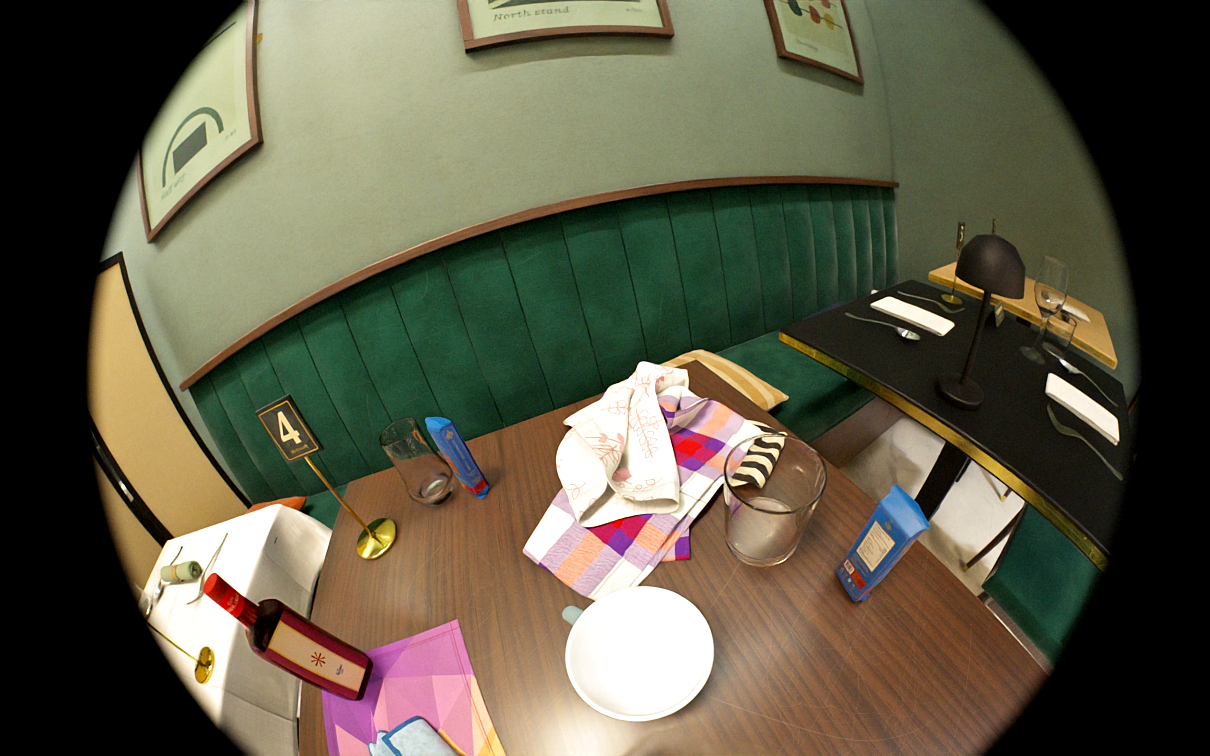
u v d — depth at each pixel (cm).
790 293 116.4
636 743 14.0
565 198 84.2
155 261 32.2
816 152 101.7
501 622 23.8
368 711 14.4
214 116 26.6
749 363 103.7
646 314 100.0
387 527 33.7
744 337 115.5
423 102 58.2
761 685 16.0
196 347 52.2
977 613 12.1
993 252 20.8
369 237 69.2
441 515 35.9
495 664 20.3
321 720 11.9
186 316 46.8
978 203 80.5
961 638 11.4
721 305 107.4
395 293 75.0
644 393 41.8
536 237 82.6
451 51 53.4
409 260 70.9
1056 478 15.3
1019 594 20.5
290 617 13.1
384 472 44.5
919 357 43.2
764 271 108.8
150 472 32.0
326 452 79.3
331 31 34.6
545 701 17.4
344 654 16.1
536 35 56.5
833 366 50.0
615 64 69.0
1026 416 24.4
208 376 55.5
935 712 8.0
